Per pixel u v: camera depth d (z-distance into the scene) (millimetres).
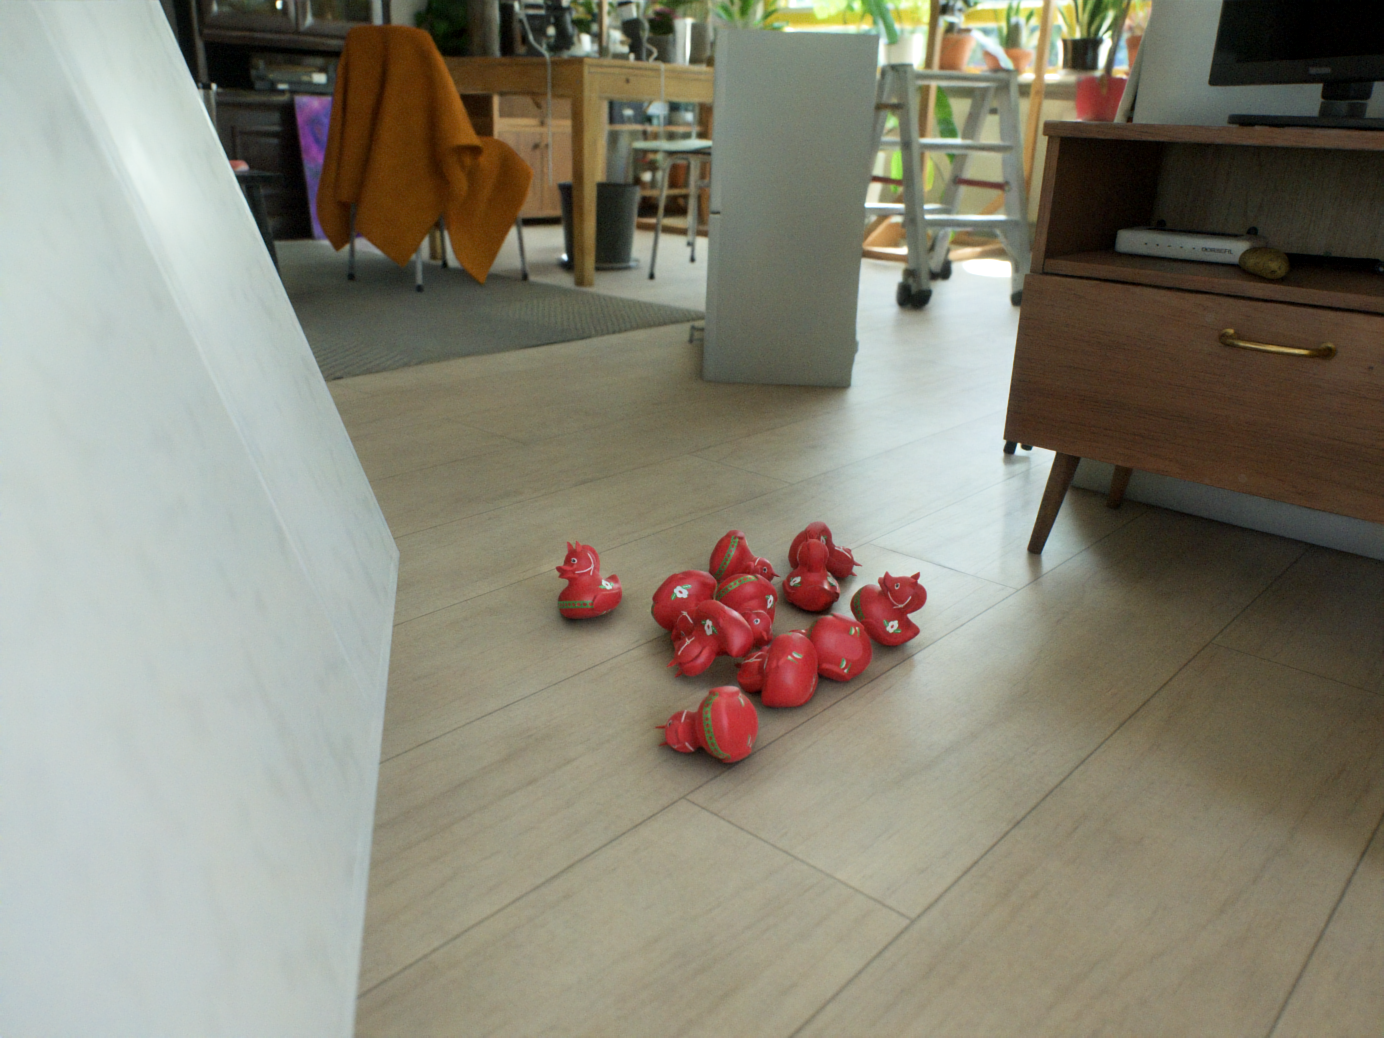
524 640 1328
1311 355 1280
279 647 735
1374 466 1296
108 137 751
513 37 4353
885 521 1768
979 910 902
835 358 2623
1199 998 819
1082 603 1491
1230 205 1690
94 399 578
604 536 1661
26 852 385
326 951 628
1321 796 1076
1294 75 1434
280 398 979
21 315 528
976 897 917
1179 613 1472
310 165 4896
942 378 2768
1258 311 1338
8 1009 347
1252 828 1022
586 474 1939
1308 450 1338
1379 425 1283
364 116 3655
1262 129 1296
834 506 1827
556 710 1177
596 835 977
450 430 2169
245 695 643
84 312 606
